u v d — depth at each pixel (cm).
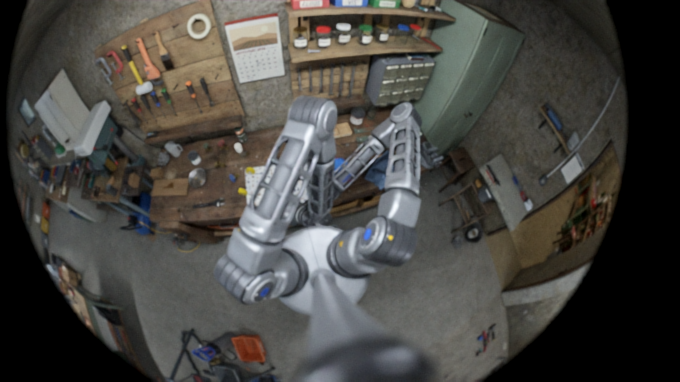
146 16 62.9
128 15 57.3
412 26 96.8
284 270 42.2
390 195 48.4
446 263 132.4
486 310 71.1
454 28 93.4
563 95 57.6
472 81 104.4
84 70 58.7
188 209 98.8
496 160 127.9
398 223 42.2
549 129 75.2
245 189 112.3
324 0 70.9
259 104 128.7
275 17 87.2
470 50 86.2
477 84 109.0
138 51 69.5
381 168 122.3
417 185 51.2
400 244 37.4
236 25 84.3
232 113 120.6
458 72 100.3
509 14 93.9
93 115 68.0
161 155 121.4
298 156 45.5
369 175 119.0
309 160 59.5
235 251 35.1
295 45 89.7
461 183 193.2
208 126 115.8
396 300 115.1
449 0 88.8
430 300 107.2
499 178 115.2
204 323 86.8
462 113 133.0
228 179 116.2
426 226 165.6
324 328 6.9
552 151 70.7
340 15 96.1
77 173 86.2
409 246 37.3
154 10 63.2
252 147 134.1
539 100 85.1
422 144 124.1
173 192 103.3
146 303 77.3
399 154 58.1
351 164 76.8
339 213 162.2
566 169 52.2
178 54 80.9
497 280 94.8
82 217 99.7
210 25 73.6
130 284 85.4
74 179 80.7
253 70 105.7
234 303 111.8
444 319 85.3
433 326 83.0
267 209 39.9
